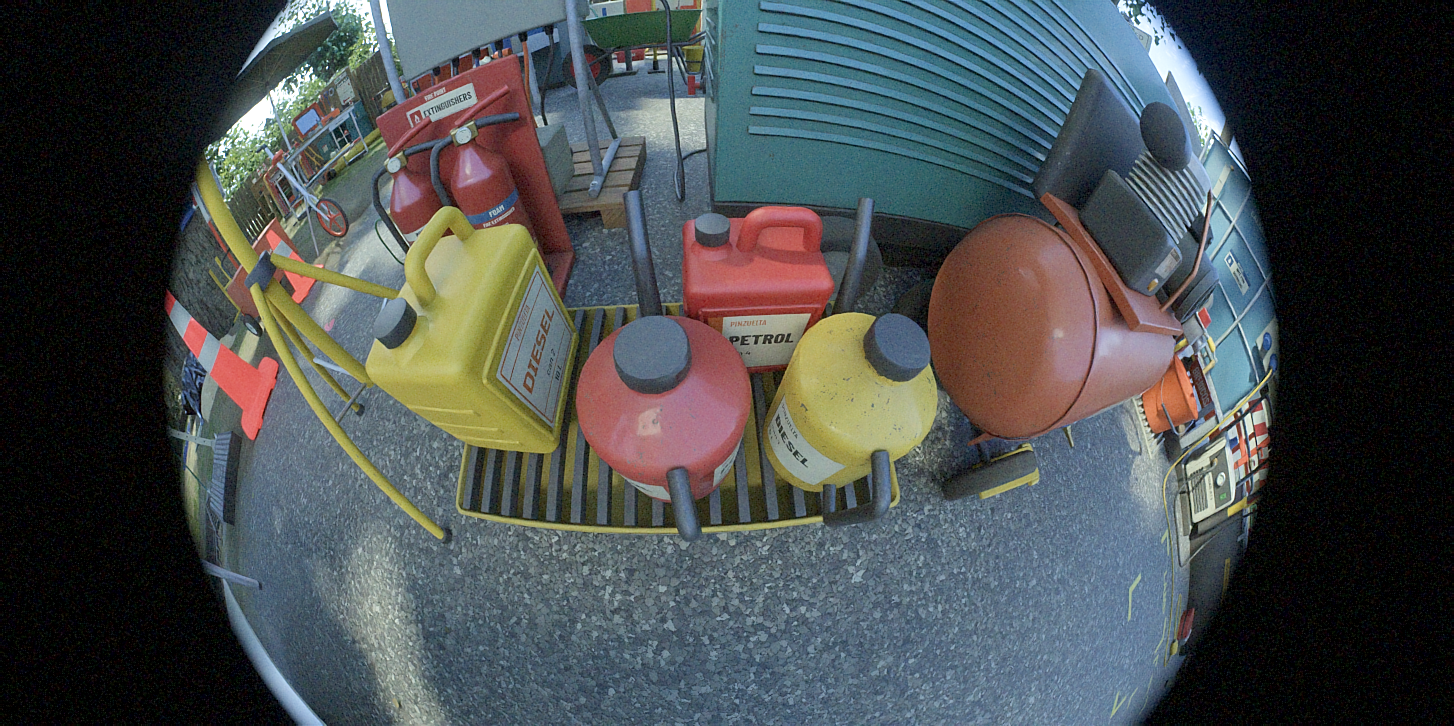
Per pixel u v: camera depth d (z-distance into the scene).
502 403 0.306
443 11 0.311
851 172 0.518
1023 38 0.211
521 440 0.374
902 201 0.567
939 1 0.218
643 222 0.344
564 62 1.620
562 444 0.465
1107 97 0.120
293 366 0.204
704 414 0.270
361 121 2.264
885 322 0.265
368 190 1.334
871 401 0.275
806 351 0.319
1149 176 0.117
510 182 0.521
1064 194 0.278
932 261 0.845
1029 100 0.308
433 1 0.267
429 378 0.235
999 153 0.426
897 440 0.272
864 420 0.274
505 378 0.309
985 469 0.416
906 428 0.274
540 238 0.758
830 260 0.636
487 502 0.401
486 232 0.324
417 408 0.282
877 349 0.253
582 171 0.941
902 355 0.248
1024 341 0.289
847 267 0.389
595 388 0.280
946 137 0.430
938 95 0.363
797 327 0.423
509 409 0.320
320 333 0.283
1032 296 0.273
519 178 0.599
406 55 0.363
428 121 0.382
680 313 0.596
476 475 0.427
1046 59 0.219
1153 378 0.290
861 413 0.276
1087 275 0.220
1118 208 0.181
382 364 0.228
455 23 0.361
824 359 0.304
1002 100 0.331
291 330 0.248
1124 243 0.185
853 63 0.341
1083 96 0.150
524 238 0.342
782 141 0.470
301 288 0.768
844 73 0.360
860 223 0.358
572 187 0.886
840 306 0.417
